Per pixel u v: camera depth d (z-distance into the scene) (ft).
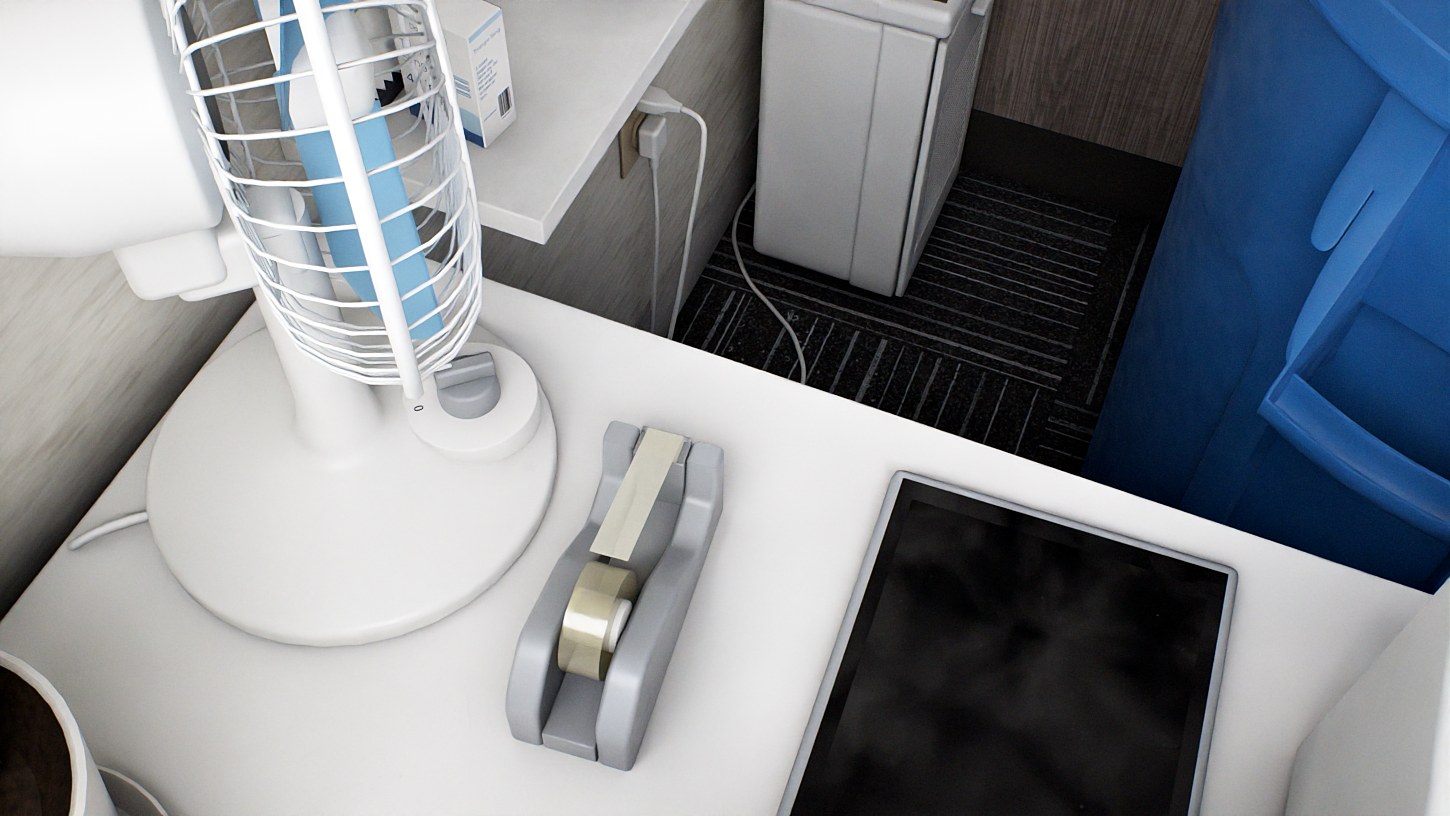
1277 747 2.175
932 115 4.913
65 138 1.566
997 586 2.286
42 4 1.570
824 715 2.157
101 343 2.404
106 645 2.260
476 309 1.768
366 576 2.254
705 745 2.170
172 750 2.160
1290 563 2.361
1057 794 2.087
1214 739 2.182
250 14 2.493
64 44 1.556
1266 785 2.140
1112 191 5.986
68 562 2.346
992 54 5.689
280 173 2.742
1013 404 5.465
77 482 2.466
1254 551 2.374
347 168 1.404
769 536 2.384
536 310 2.664
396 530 2.284
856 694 2.176
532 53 2.835
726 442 2.494
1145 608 2.265
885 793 2.086
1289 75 2.920
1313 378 3.254
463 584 2.272
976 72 5.587
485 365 2.333
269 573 2.257
